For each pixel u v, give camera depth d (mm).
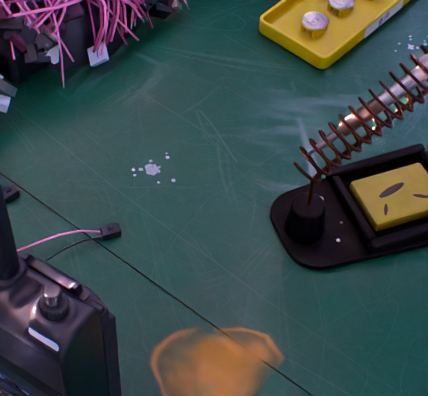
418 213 605
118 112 669
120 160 641
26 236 598
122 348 550
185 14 737
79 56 693
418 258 598
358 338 560
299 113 674
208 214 614
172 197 622
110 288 576
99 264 587
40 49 664
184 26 728
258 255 595
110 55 704
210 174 636
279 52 714
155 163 640
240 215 615
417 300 579
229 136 658
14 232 600
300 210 582
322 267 587
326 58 693
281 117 671
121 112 669
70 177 630
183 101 678
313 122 669
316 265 586
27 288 439
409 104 542
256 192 627
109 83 686
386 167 639
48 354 429
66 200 617
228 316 567
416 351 556
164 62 702
